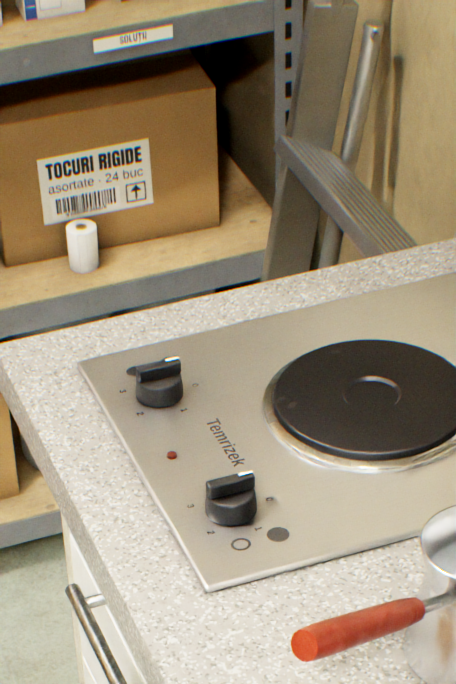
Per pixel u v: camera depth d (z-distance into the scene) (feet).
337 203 6.369
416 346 4.492
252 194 8.258
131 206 7.858
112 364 4.555
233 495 4.050
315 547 3.991
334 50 6.617
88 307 7.771
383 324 4.636
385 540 4.004
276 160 7.624
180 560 4.009
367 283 4.821
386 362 4.445
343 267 4.885
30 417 4.437
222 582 3.919
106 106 7.528
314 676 3.718
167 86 7.638
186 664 3.761
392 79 6.824
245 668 3.744
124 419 4.378
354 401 4.344
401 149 6.911
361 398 4.352
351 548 3.986
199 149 7.780
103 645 4.338
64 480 4.242
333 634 3.195
